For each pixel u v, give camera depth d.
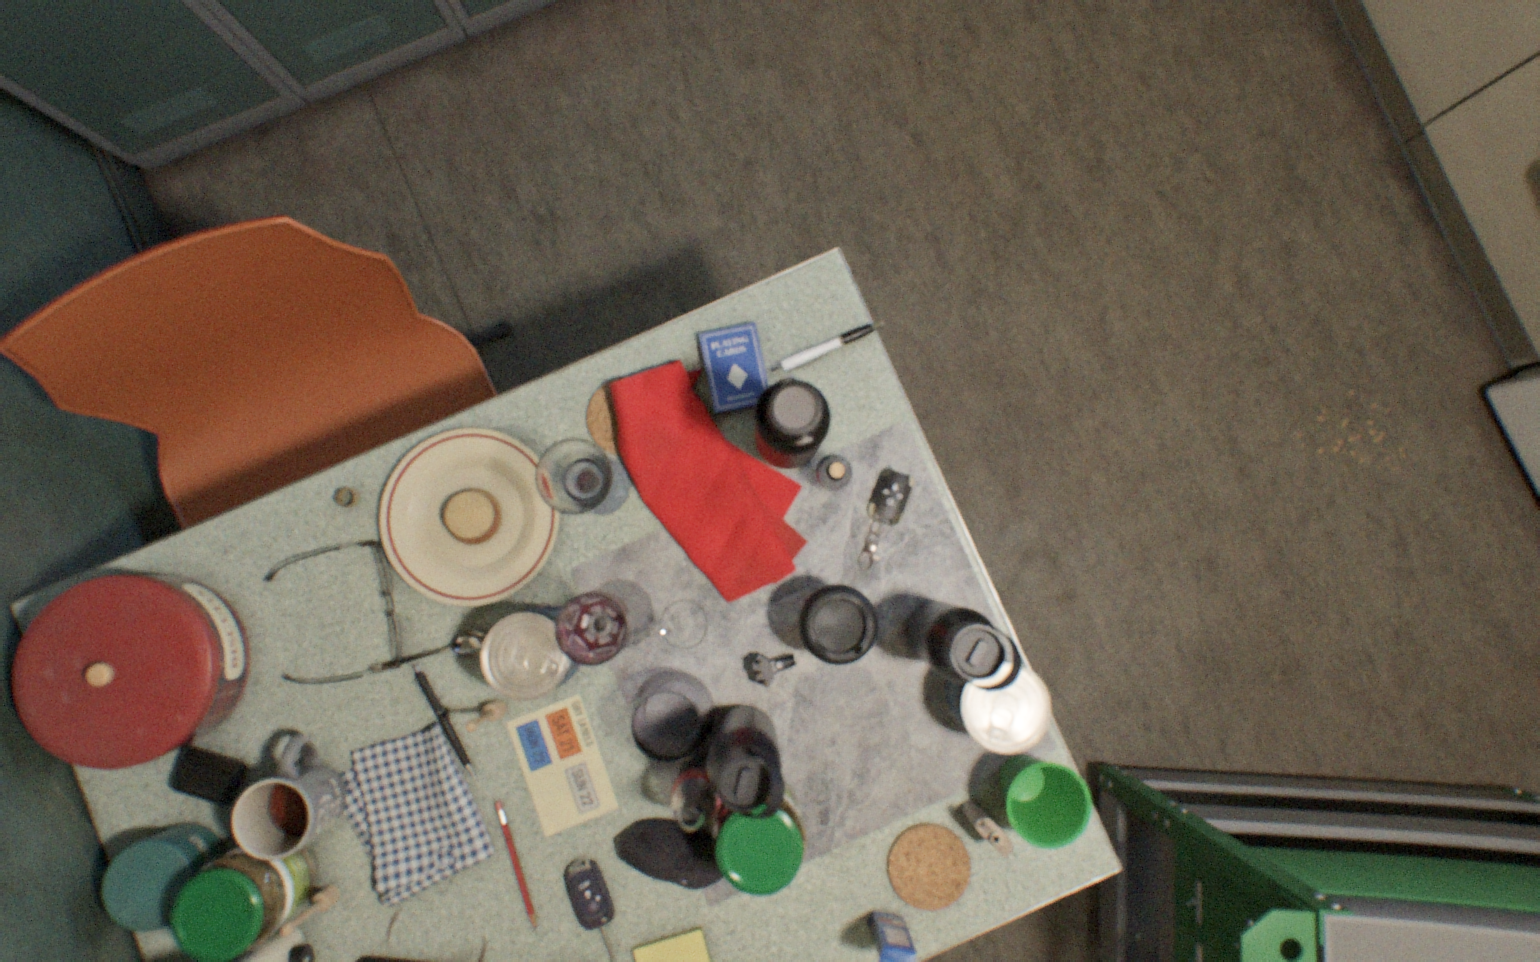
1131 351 1.946
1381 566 1.917
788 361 1.182
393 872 1.138
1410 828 1.504
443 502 1.176
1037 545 1.918
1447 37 1.704
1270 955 1.114
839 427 1.189
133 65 1.668
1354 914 1.119
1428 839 1.489
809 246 1.959
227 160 1.968
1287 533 1.921
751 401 1.172
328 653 1.169
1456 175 1.796
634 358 1.195
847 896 1.150
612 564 1.175
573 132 1.974
